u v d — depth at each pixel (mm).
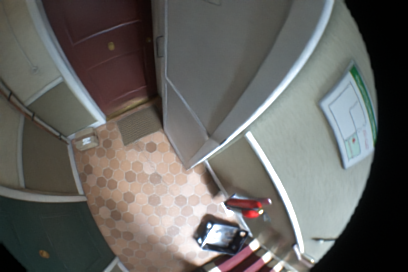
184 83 629
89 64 1070
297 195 362
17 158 496
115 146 1600
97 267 476
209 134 613
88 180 1352
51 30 576
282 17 125
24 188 436
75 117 1368
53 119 1165
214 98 461
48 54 666
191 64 498
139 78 1591
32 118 877
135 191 1335
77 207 965
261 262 482
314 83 230
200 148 779
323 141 229
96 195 1268
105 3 693
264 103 261
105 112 1746
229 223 1107
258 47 215
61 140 1316
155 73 1654
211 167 1375
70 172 1243
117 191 1320
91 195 1259
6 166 340
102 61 1130
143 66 1469
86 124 1578
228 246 920
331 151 187
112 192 1309
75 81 1029
